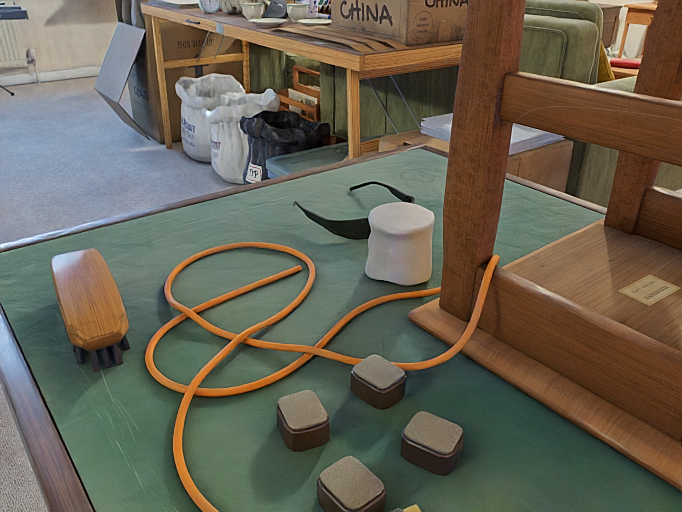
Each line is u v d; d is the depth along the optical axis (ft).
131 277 2.162
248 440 1.463
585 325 1.485
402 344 1.814
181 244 2.397
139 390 1.622
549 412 1.557
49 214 8.116
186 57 10.525
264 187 2.951
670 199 2.216
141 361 1.733
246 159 8.370
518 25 1.429
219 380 1.661
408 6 5.629
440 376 1.682
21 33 14.671
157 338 1.806
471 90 1.522
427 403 1.584
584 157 6.192
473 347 1.736
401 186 2.975
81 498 1.303
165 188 8.985
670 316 1.849
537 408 1.570
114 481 1.350
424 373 1.693
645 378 1.398
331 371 1.699
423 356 1.762
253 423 1.515
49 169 9.688
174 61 10.017
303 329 1.880
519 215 2.670
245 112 8.586
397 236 1.976
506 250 2.368
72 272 1.865
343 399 1.596
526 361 1.650
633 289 1.989
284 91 11.001
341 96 9.357
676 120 1.179
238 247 2.362
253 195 2.859
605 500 1.313
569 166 5.859
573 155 6.261
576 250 2.239
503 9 1.391
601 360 1.479
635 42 16.122
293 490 1.331
